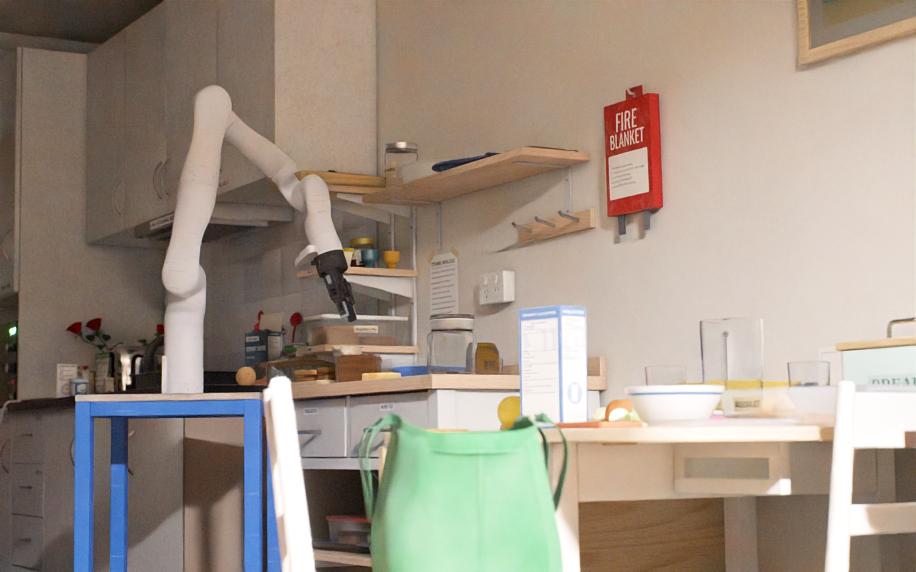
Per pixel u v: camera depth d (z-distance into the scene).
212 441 4.373
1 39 6.523
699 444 2.507
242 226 5.193
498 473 1.925
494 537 1.920
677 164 3.474
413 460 1.948
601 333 3.695
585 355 2.587
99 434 4.969
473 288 4.198
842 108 3.045
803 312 3.117
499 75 4.123
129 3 6.104
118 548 4.000
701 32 3.419
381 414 3.689
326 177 4.319
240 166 4.750
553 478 2.455
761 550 3.198
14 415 5.819
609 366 3.664
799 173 3.141
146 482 4.586
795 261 3.142
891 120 2.934
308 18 4.623
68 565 5.196
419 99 4.488
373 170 4.684
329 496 4.529
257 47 4.671
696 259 3.406
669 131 3.502
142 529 4.601
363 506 4.578
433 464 1.926
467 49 4.268
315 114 4.608
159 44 5.398
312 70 4.615
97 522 4.955
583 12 3.804
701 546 3.150
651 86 3.564
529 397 2.595
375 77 4.714
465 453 1.914
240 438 4.413
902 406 2.241
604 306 3.689
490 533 1.920
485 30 4.191
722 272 3.331
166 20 5.347
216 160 3.895
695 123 3.426
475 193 4.206
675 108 3.487
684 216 3.447
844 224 3.029
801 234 3.130
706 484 2.489
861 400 2.198
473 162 3.856
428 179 4.044
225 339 5.633
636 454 2.533
